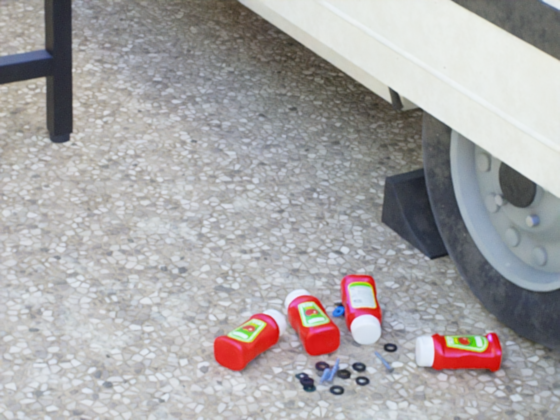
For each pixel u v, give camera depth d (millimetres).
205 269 3174
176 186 3486
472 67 2758
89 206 3381
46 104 3625
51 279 3107
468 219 3038
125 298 3059
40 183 3462
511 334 3024
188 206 3406
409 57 2920
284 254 3246
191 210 3391
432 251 3269
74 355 2876
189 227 3324
